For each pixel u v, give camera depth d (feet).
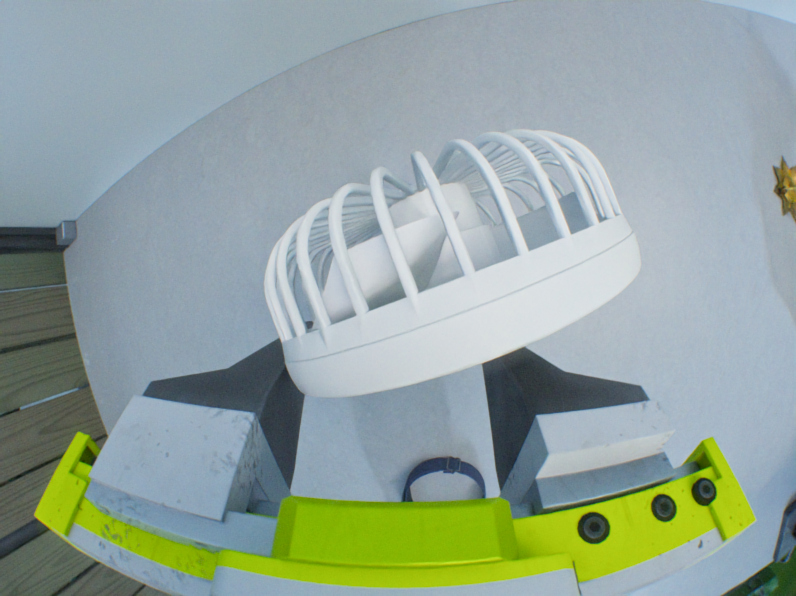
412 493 0.962
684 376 0.781
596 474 0.224
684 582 0.796
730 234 0.713
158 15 0.473
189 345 1.064
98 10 0.350
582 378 0.293
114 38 0.457
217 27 0.610
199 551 0.167
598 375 0.834
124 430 0.205
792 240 0.644
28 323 1.747
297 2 0.630
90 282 1.171
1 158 0.503
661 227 0.765
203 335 1.047
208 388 0.266
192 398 0.254
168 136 0.991
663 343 0.790
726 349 0.743
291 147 0.933
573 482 0.221
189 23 0.551
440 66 0.835
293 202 0.945
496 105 0.820
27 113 0.455
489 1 0.766
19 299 1.683
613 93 0.750
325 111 0.905
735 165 0.682
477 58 0.813
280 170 0.945
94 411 2.238
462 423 0.914
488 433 0.903
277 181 0.949
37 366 1.753
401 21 0.817
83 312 1.203
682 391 0.785
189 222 1.022
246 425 0.228
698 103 0.688
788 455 0.675
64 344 2.098
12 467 1.194
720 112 0.671
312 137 0.919
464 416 0.911
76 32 0.361
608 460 0.224
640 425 0.222
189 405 0.238
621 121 0.757
